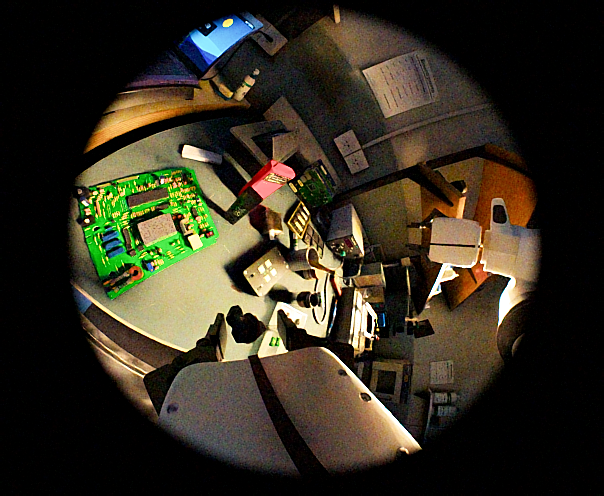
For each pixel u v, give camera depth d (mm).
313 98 320
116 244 67
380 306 720
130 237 85
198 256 166
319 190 401
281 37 133
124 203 79
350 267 643
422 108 224
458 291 554
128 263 80
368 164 446
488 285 501
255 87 301
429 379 449
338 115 352
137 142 83
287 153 313
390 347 839
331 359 59
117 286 60
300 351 67
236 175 252
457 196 173
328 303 439
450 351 482
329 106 333
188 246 153
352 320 415
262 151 243
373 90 243
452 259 162
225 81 252
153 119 111
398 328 618
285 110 352
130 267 81
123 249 75
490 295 451
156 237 108
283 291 292
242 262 228
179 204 148
